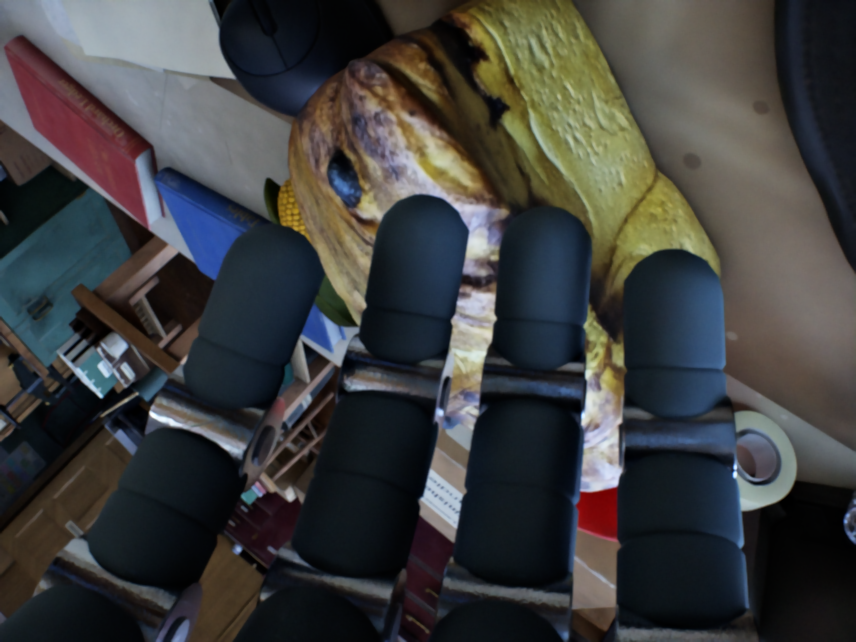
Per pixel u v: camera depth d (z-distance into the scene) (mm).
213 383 84
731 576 82
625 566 88
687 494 88
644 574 85
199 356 85
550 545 93
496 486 98
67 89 665
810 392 348
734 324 351
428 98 218
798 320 320
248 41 332
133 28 474
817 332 317
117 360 2087
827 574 373
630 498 93
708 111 273
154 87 575
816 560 384
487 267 231
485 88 240
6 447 6051
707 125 278
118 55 519
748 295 330
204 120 561
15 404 4570
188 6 419
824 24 209
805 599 370
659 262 100
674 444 94
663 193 304
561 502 97
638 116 297
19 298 3231
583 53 275
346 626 78
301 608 79
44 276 3299
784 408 370
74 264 3433
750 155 275
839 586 363
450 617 86
